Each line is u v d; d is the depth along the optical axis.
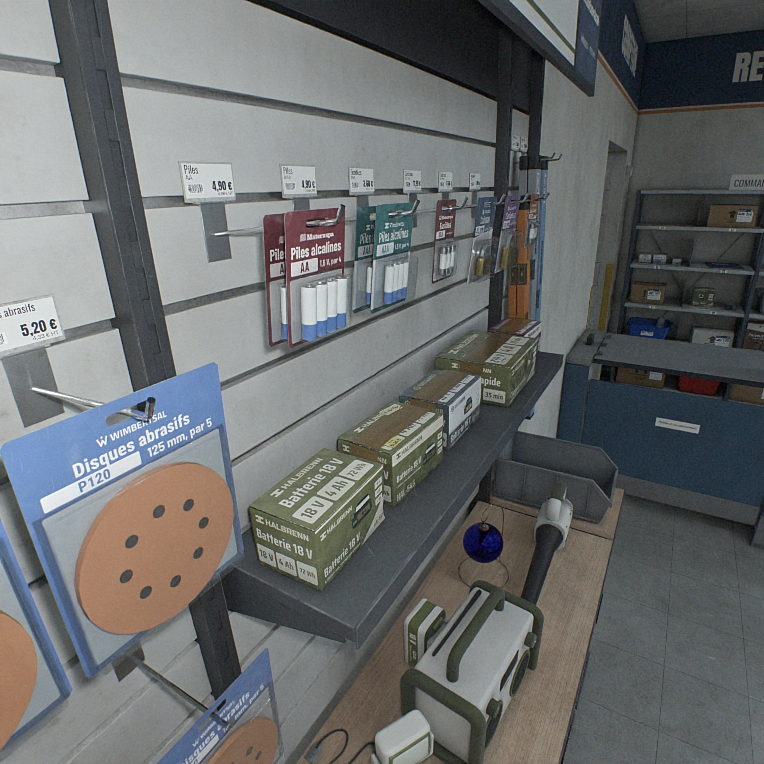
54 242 0.364
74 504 0.277
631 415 2.623
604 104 2.513
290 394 0.641
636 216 3.863
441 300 1.011
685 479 2.580
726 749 1.569
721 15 3.076
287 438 0.651
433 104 0.841
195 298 0.500
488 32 0.996
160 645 0.519
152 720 0.525
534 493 1.456
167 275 0.454
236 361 0.549
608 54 2.399
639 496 2.748
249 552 0.569
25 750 0.403
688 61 3.636
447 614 1.106
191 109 0.444
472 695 0.751
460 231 1.037
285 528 0.499
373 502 0.582
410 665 0.987
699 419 2.444
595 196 2.709
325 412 0.718
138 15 0.385
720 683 1.795
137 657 0.493
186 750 0.388
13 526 0.371
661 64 3.733
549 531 1.209
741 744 1.580
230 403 0.552
